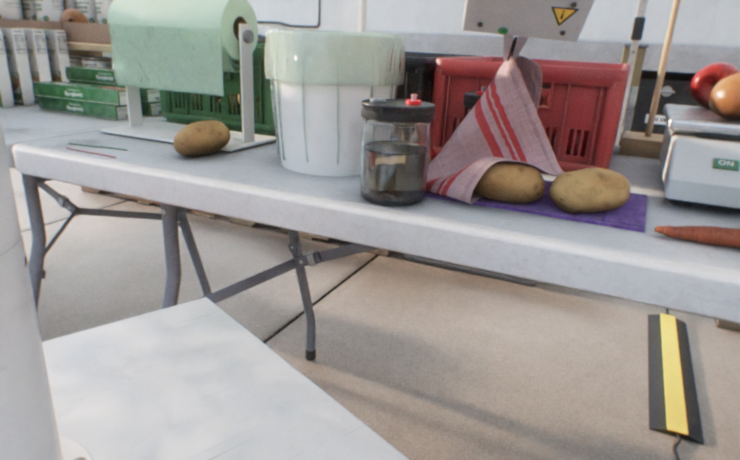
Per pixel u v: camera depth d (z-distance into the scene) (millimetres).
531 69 710
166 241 1059
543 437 1418
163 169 829
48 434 280
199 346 464
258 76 1096
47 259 2336
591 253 576
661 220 695
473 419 1473
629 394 1612
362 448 358
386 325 1933
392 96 852
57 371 422
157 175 805
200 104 1177
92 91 1238
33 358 264
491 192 703
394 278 2315
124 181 836
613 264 567
